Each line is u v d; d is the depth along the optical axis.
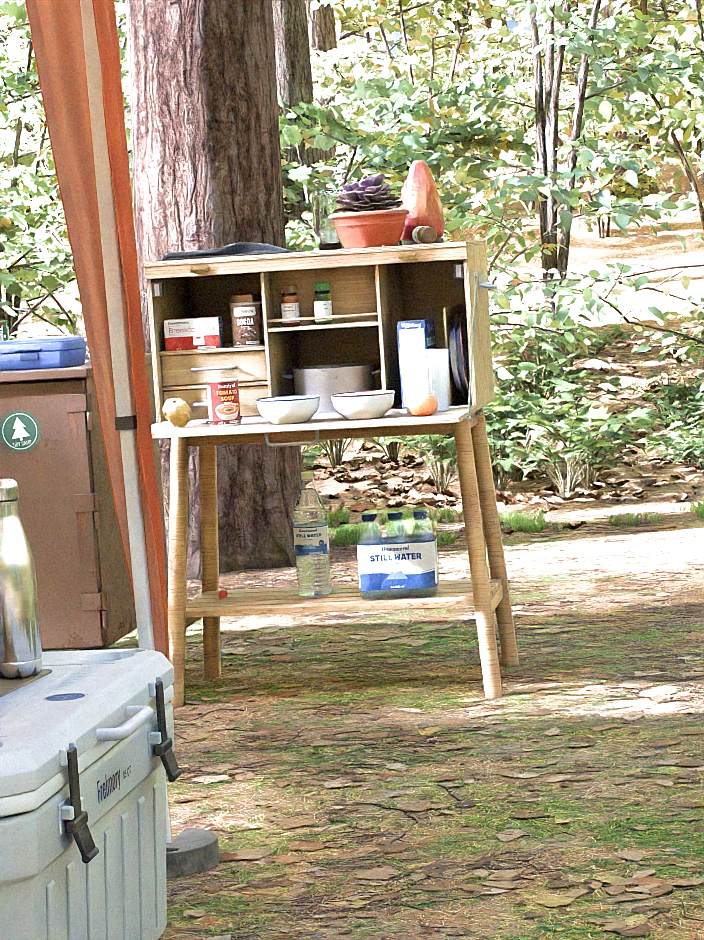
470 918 4.011
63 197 4.449
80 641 6.119
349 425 5.601
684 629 6.743
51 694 3.677
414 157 13.590
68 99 4.420
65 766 3.394
